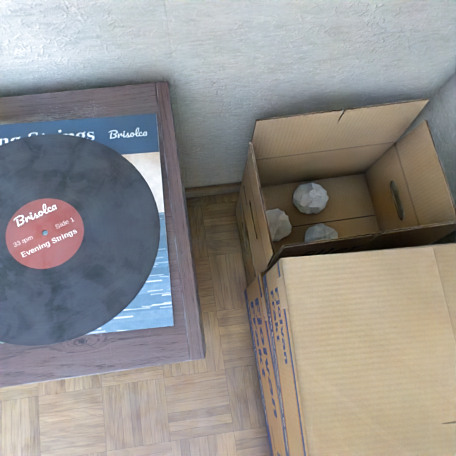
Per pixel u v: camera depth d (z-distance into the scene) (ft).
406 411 1.872
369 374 1.908
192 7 1.814
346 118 2.578
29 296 1.808
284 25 2.002
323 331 1.952
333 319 1.968
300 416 1.925
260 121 2.458
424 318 1.984
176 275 1.884
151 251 1.876
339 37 2.143
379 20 2.059
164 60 2.132
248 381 3.755
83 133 2.022
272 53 2.196
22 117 2.060
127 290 1.828
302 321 1.962
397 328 1.968
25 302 1.801
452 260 2.080
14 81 2.133
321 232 3.213
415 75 2.599
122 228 1.899
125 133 2.029
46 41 1.892
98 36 1.906
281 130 2.592
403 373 1.914
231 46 2.097
